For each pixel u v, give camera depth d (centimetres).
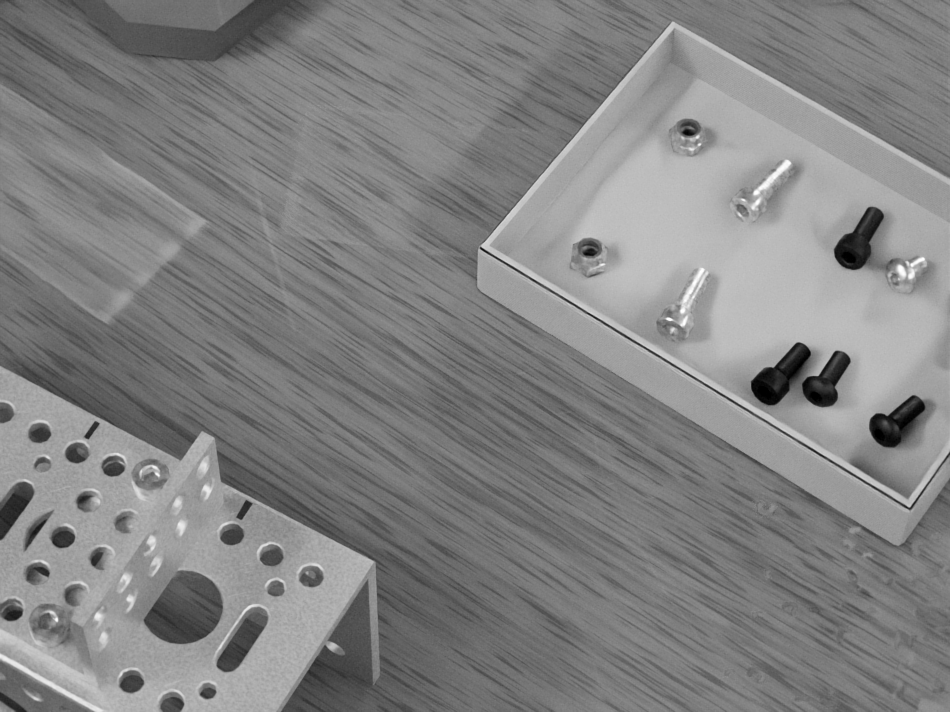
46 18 60.2
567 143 57.0
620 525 54.2
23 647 47.5
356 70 59.6
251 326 56.3
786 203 57.5
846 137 57.3
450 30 60.1
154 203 57.8
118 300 56.6
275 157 58.4
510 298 56.1
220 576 48.2
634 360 54.9
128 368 55.8
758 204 56.8
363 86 59.4
